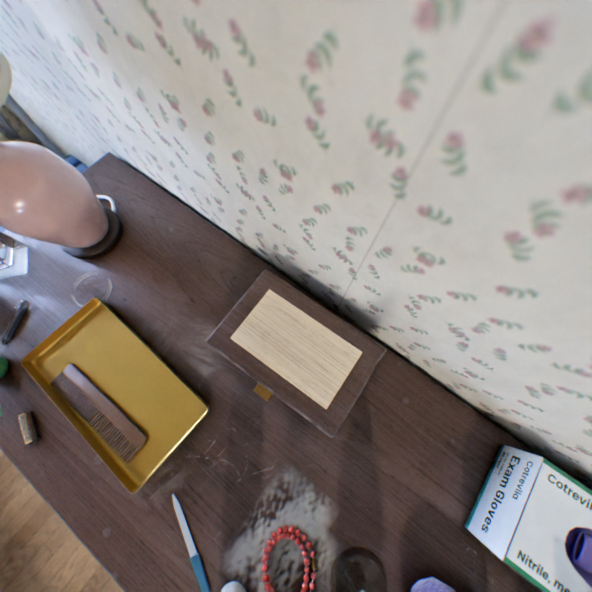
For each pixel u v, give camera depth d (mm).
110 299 425
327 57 125
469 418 372
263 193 272
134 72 242
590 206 107
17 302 423
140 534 329
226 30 147
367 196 181
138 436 356
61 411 356
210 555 323
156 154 382
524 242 136
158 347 401
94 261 446
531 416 294
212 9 142
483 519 315
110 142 487
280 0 118
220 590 313
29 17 287
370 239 219
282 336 324
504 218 133
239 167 260
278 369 312
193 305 422
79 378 379
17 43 377
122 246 455
